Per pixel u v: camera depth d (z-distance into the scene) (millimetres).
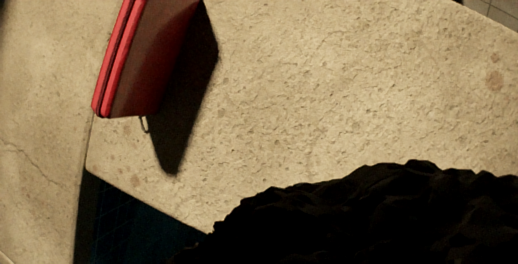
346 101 241
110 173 303
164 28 224
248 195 270
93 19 286
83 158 315
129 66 204
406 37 223
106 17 282
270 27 247
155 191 293
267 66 252
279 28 245
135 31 193
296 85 249
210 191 278
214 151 272
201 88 267
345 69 238
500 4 863
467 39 210
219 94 264
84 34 291
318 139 250
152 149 287
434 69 221
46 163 328
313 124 250
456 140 223
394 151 237
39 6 304
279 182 262
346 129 244
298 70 247
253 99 258
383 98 234
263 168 264
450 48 215
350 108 241
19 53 320
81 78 298
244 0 248
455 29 212
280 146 258
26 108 326
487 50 207
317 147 251
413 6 218
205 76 265
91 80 295
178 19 237
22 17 313
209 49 261
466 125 220
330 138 248
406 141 234
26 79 321
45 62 309
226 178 273
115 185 305
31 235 357
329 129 247
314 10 237
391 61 228
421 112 228
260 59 252
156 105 267
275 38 247
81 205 334
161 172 288
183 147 279
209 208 281
